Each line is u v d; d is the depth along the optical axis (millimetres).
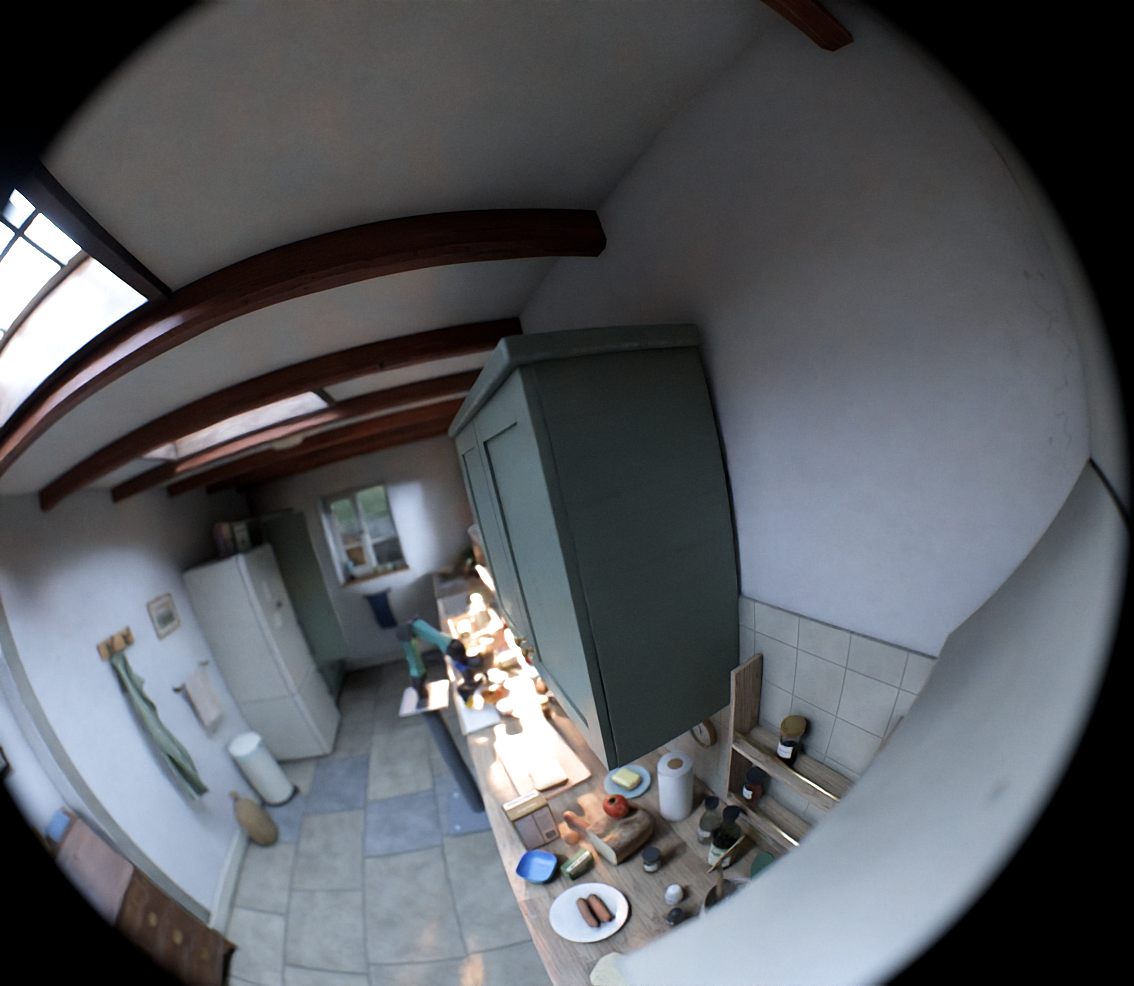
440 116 326
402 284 828
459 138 384
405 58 199
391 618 3931
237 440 1572
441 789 1947
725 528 578
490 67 248
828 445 382
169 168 173
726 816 498
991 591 167
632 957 89
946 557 232
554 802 916
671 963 72
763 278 390
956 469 211
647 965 78
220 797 1291
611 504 511
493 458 793
